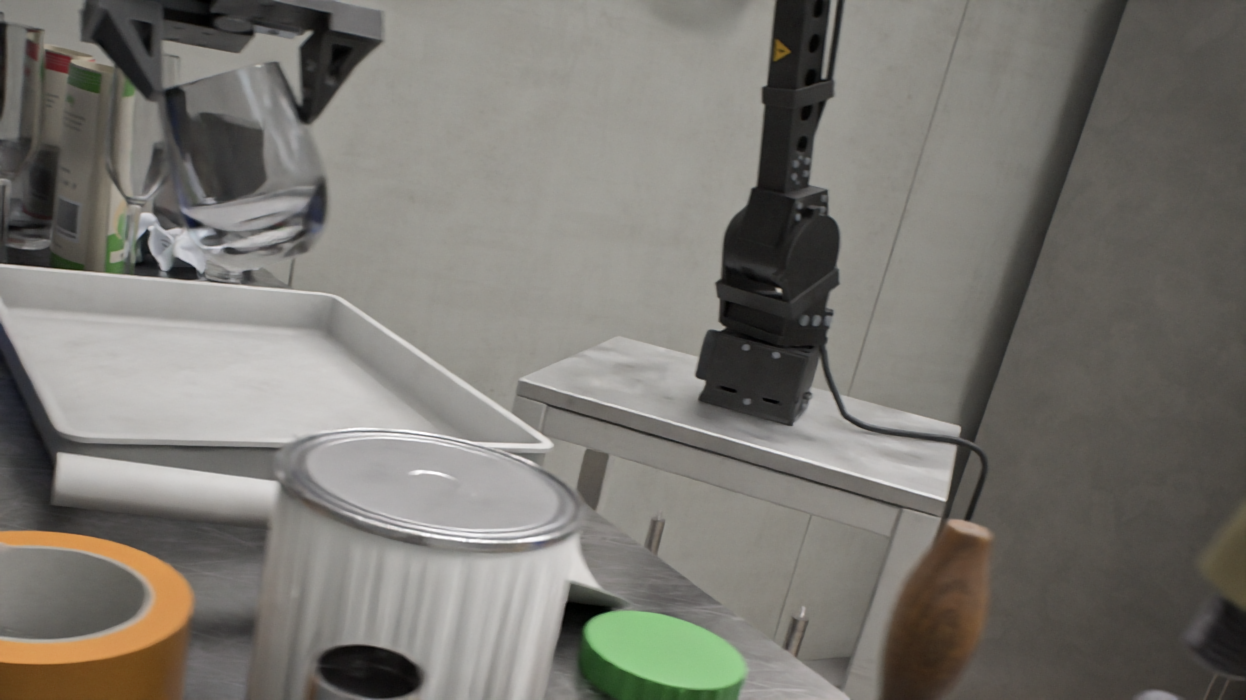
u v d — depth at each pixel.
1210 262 1.948
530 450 0.767
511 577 0.394
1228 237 1.923
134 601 0.473
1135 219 2.057
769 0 1.834
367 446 0.450
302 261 1.667
